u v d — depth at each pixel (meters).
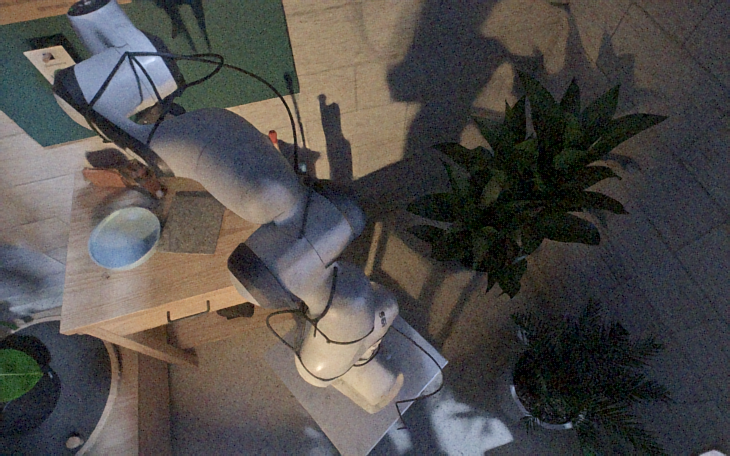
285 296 0.514
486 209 1.452
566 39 1.334
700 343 1.128
